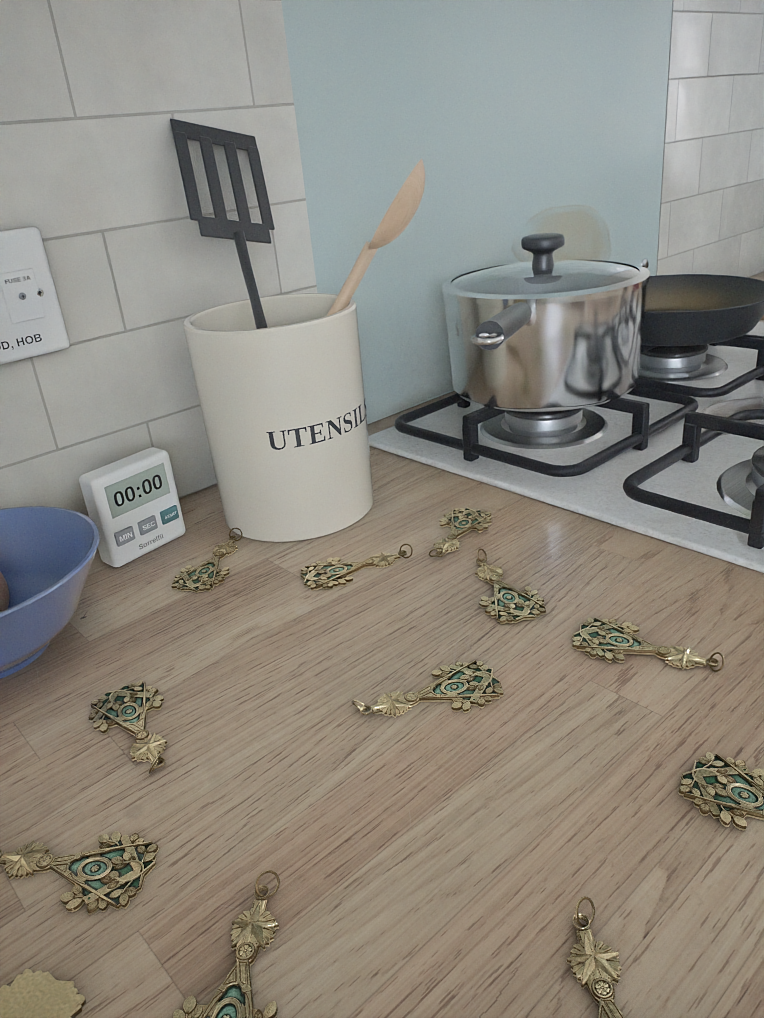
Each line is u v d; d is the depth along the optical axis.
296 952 0.287
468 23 0.752
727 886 0.295
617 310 0.618
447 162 0.781
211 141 0.602
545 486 0.616
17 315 0.539
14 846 0.345
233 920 0.301
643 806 0.332
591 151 0.929
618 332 0.628
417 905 0.300
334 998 0.270
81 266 0.569
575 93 0.882
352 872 0.316
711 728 0.370
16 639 0.427
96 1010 0.274
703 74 1.042
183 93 0.585
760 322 1.003
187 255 0.622
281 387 0.530
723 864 0.303
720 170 1.137
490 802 0.342
